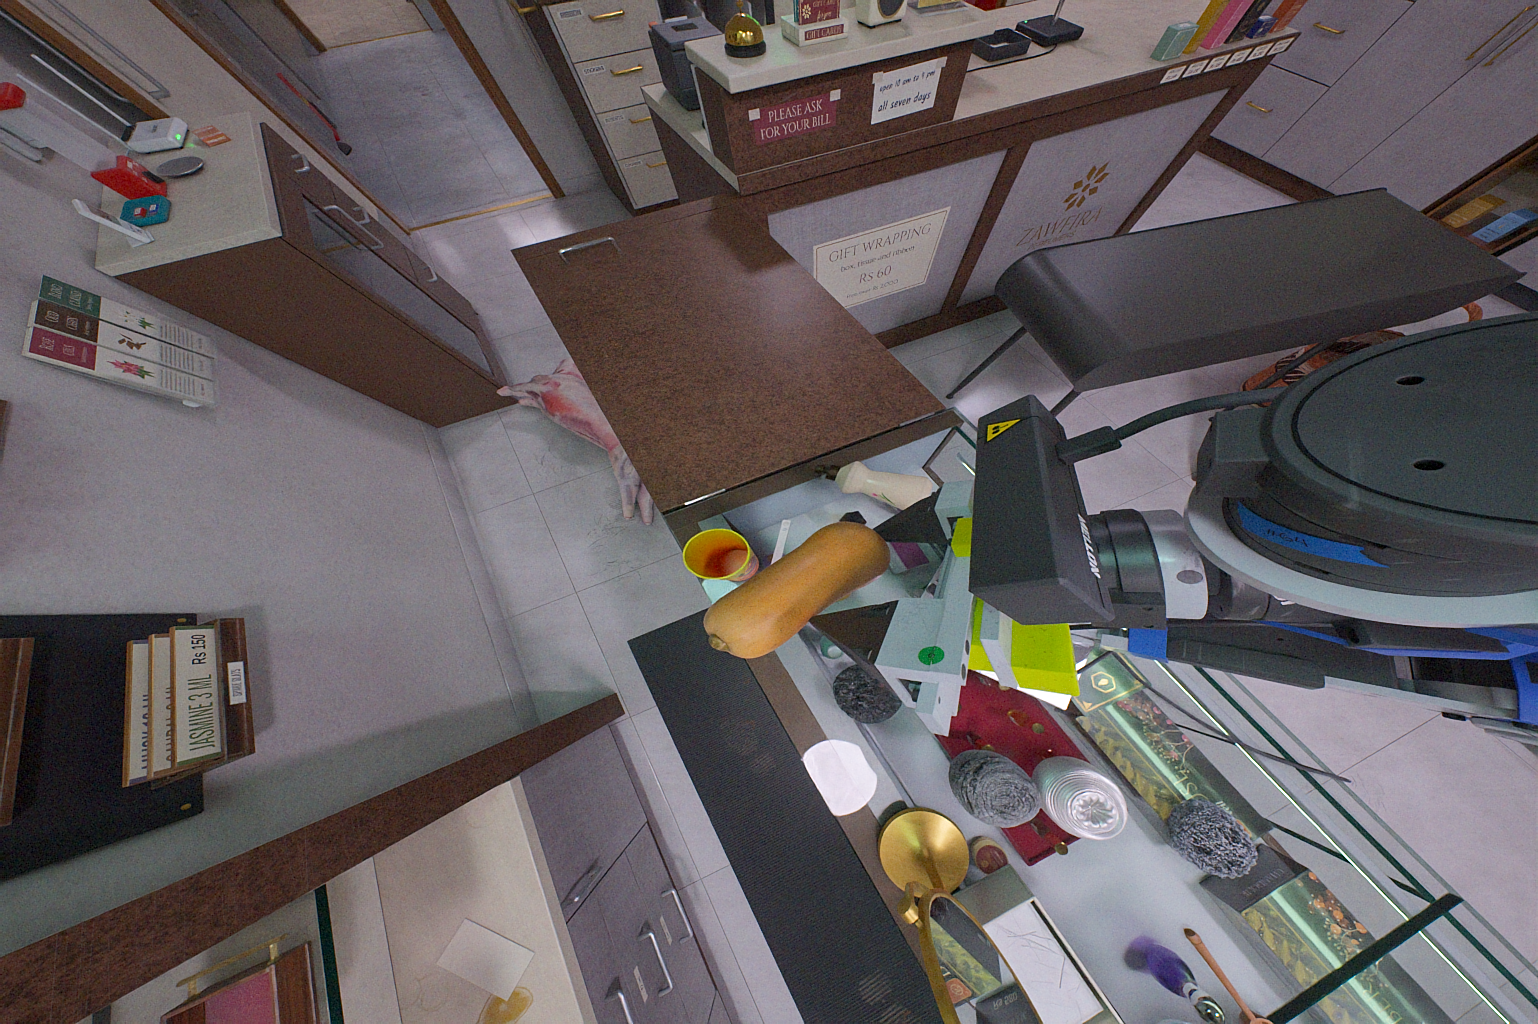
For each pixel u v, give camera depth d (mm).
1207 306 909
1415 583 81
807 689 511
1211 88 1158
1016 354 1804
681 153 1068
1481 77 1599
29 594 571
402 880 708
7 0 951
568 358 1681
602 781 1028
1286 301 910
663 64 949
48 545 612
